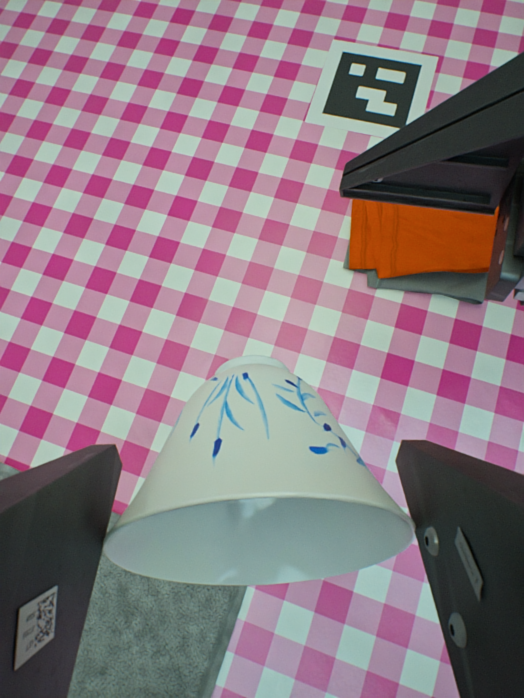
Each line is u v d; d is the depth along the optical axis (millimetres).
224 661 291
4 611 69
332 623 292
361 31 425
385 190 215
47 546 84
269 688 284
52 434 342
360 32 424
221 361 346
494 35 411
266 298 358
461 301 344
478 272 331
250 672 288
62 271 379
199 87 422
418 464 112
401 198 222
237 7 446
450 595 94
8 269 384
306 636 291
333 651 287
